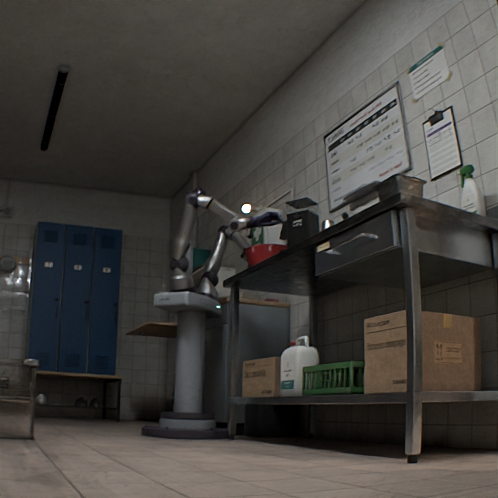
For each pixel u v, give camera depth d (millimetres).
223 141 5019
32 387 2397
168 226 6524
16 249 5989
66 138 5060
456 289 2205
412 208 1742
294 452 2181
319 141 3419
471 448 2150
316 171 3450
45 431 3071
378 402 1815
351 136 3050
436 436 2240
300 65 3670
